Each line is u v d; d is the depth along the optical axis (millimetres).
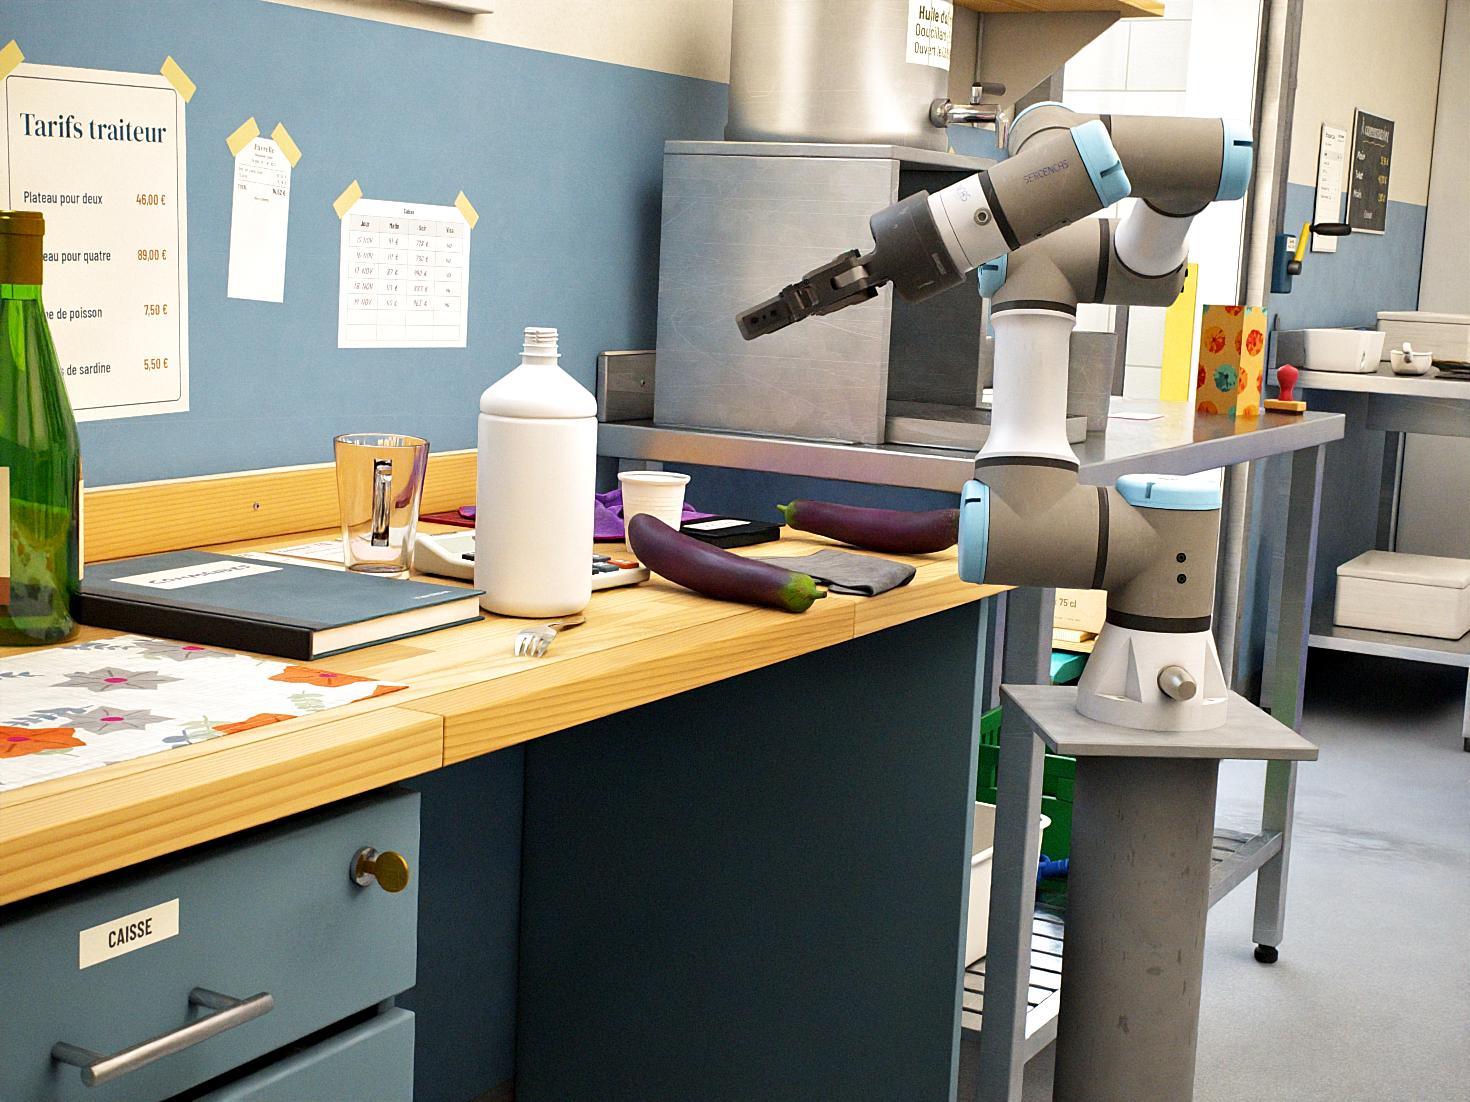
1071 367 2683
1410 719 5239
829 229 2380
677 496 2001
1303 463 3237
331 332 2079
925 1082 2239
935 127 2464
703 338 2476
